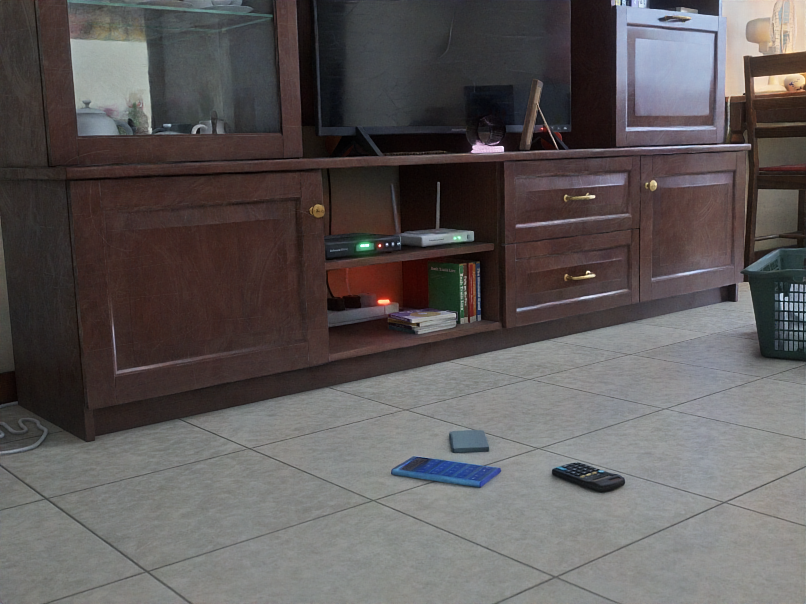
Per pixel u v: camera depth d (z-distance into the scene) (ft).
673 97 10.614
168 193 6.647
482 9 9.080
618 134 10.076
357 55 8.229
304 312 7.466
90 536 4.888
